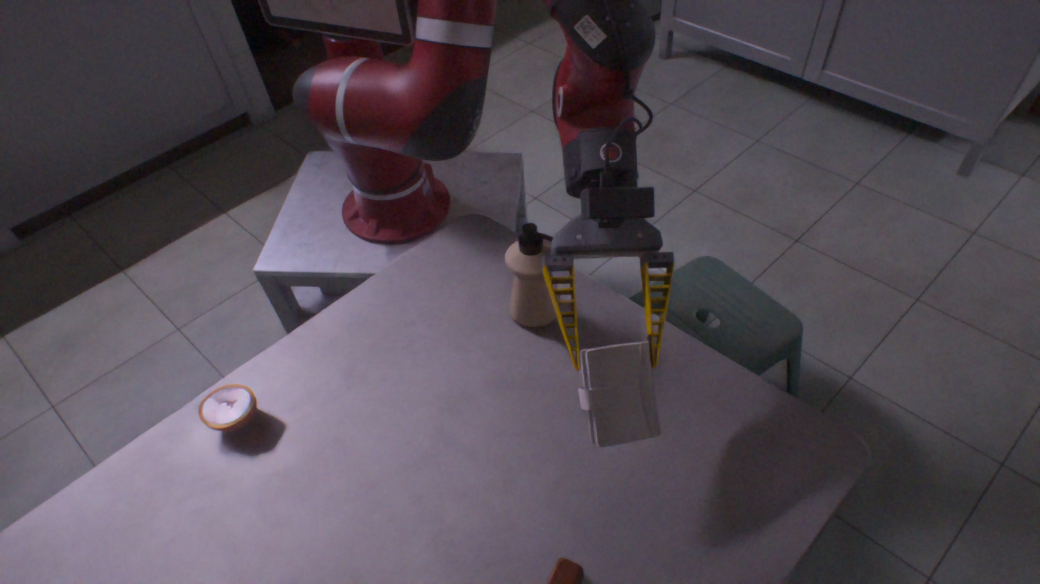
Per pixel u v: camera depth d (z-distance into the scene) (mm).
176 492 835
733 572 739
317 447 866
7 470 1447
